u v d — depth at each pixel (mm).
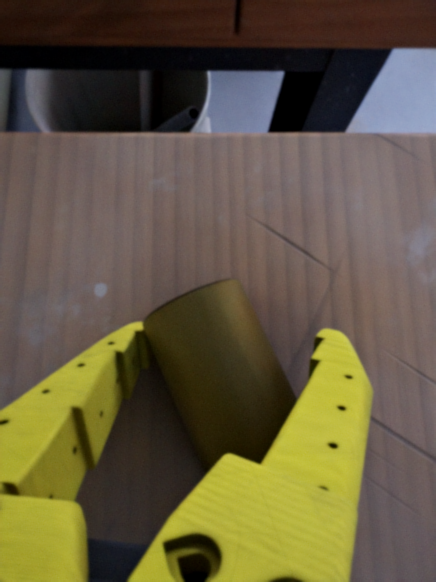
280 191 141
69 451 87
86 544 55
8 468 72
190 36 244
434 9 232
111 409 103
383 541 118
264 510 52
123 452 121
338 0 225
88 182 138
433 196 143
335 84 359
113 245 134
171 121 777
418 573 117
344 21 238
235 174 141
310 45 290
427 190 143
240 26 239
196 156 142
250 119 1168
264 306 132
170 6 225
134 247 134
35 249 133
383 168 144
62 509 53
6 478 70
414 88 1213
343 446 76
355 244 138
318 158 144
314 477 70
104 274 132
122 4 223
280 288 133
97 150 141
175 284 132
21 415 85
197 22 235
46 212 136
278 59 334
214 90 1184
